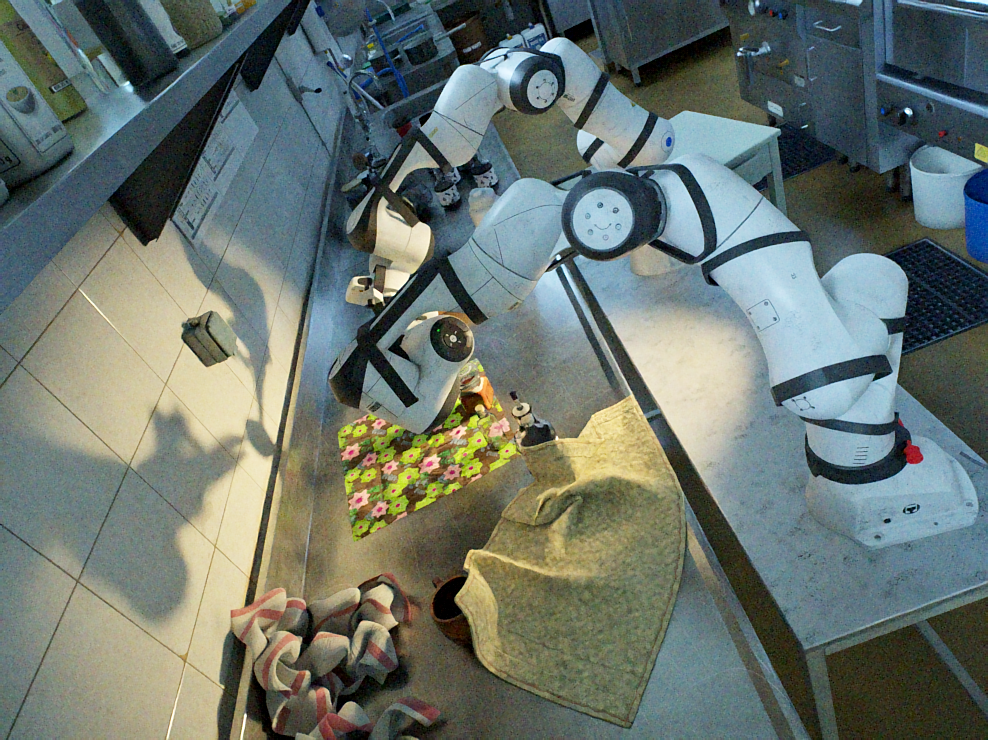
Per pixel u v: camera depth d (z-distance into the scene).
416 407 0.958
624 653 0.874
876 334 0.775
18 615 0.698
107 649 0.789
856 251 2.695
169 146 1.139
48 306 0.920
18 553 0.727
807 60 2.811
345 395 0.936
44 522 0.775
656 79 5.032
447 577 1.085
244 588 1.094
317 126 2.960
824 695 0.978
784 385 0.774
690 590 0.909
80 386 0.918
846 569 0.950
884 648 1.588
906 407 1.112
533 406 1.323
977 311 2.247
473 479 1.232
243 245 1.649
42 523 0.771
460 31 6.500
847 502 0.945
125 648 0.814
